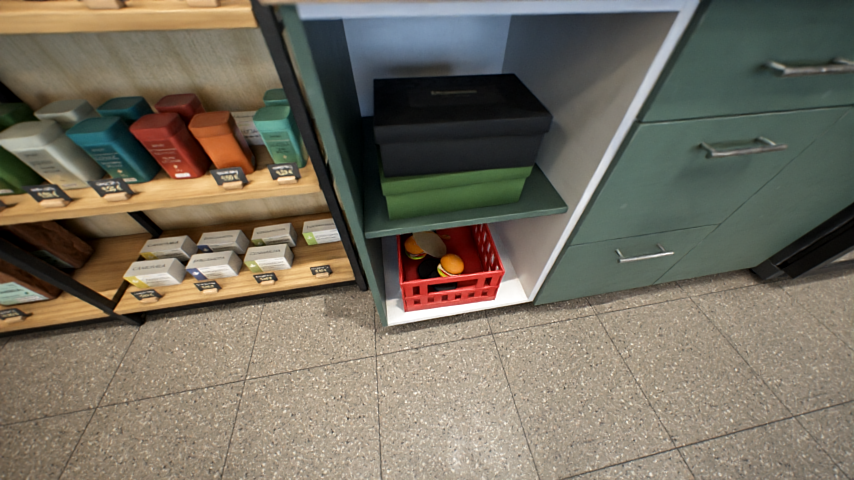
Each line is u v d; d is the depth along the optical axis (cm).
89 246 100.4
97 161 60.5
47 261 91.8
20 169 61.6
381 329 96.7
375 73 82.6
